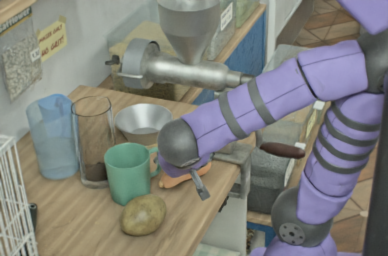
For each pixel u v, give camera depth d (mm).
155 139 1504
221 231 1811
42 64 1614
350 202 2718
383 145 949
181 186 1383
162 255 1210
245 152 1463
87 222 1293
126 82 1421
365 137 1046
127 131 1474
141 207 1220
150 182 1398
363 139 1050
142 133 1466
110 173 1300
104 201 1347
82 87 1757
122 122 1545
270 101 992
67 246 1236
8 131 1530
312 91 983
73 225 1286
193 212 1311
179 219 1294
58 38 1658
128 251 1221
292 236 1211
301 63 975
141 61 1396
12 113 1533
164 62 1402
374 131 1040
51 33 1625
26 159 1481
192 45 1327
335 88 973
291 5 3806
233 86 1372
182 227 1274
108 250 1224
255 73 2382
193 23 1289
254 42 2300
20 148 1519
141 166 1288
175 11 1279
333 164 1095
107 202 1344
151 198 1242
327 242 1255
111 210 1323
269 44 3554
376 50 958
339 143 1066
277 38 3587
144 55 1403
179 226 1277
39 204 1344
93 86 1874
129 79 1411
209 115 1024
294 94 984
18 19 1413
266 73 1010
